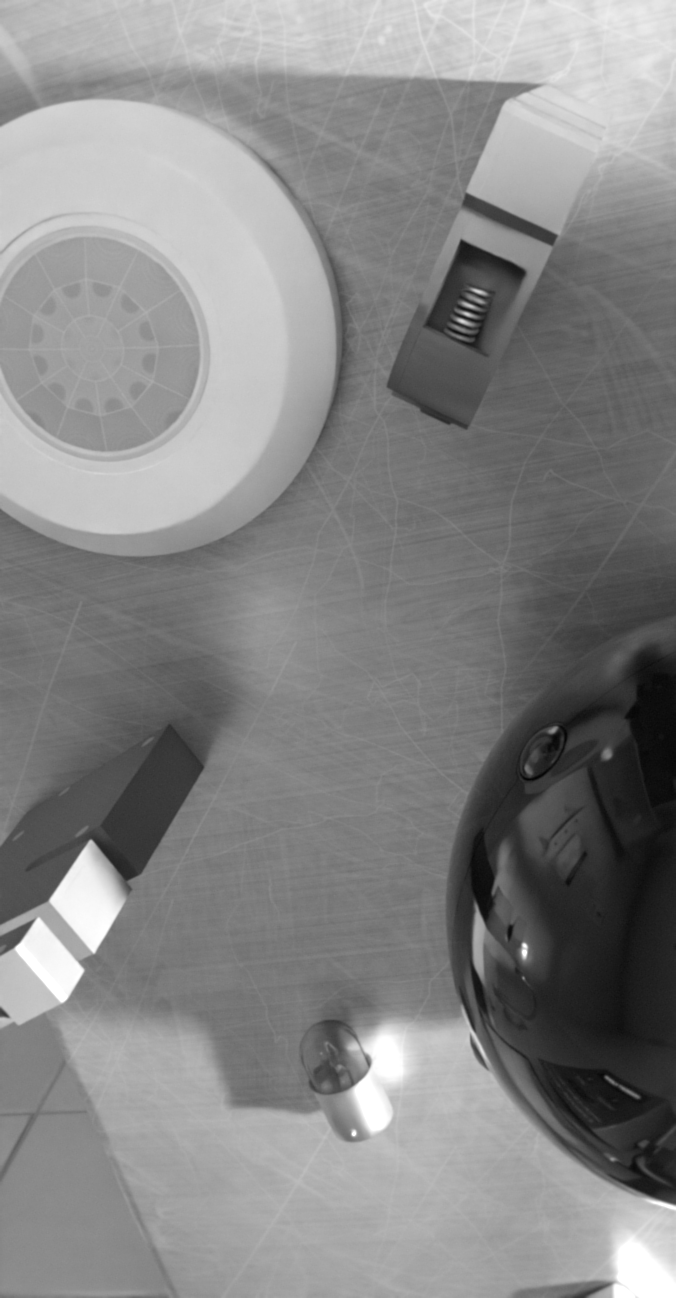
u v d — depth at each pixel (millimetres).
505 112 167
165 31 252
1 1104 880
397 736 301
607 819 212
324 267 256
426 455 275
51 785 324
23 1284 719
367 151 254
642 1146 213
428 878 313
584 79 242
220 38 251
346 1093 323
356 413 275
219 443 264
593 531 274
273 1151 356
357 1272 369
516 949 220
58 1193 784
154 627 302
